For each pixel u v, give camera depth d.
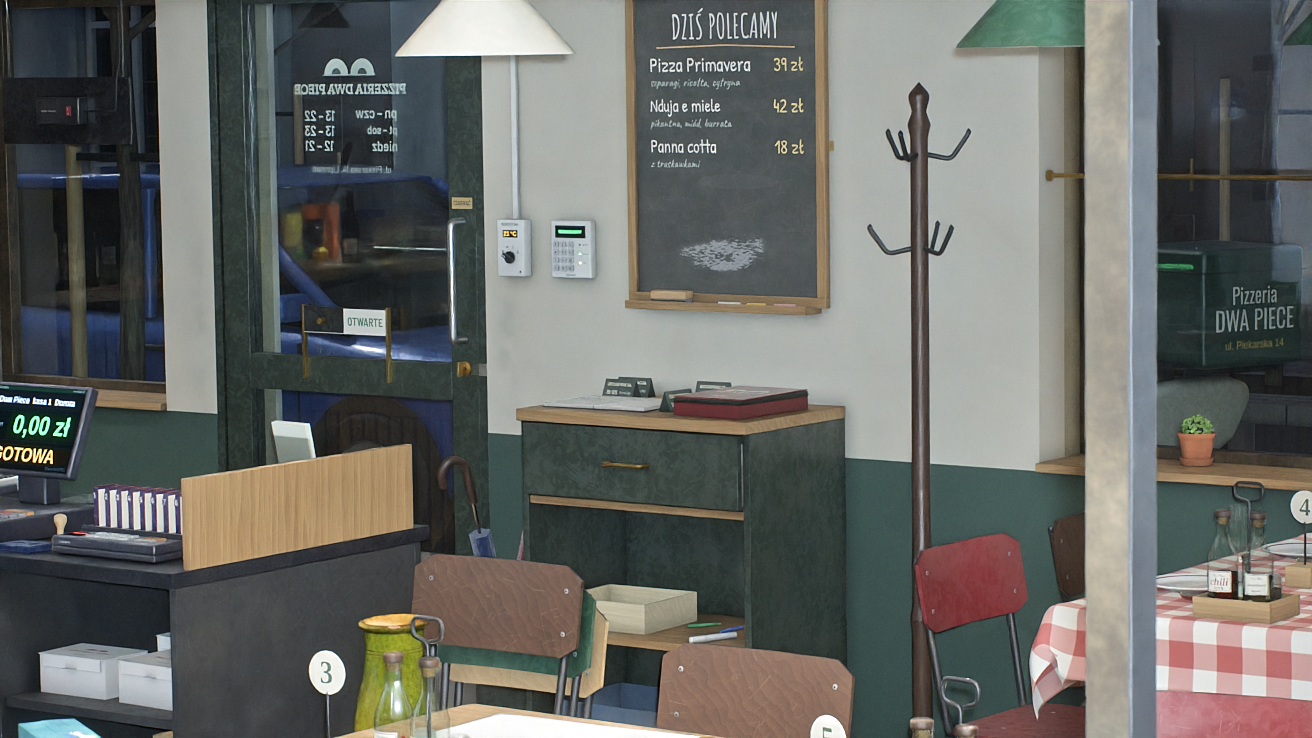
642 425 8.154
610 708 8.383
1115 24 1.916
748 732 5.846
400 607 6.655
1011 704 8.128
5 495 7.181
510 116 8.885
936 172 8.127
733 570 8.559
